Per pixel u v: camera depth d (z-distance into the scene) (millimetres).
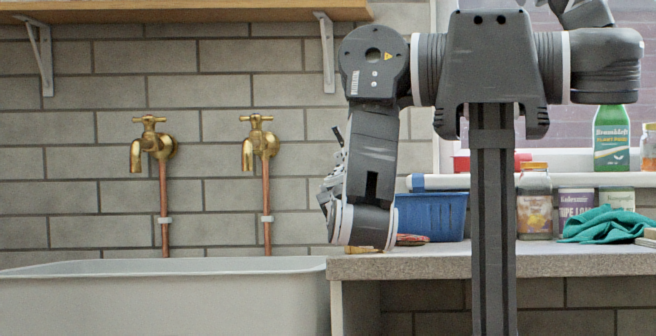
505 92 1241
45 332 1613
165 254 2063
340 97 2076
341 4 1904
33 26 2034
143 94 2057
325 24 2054
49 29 2028
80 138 2058
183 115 2064
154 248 2086
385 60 1249
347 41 1256
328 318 1802
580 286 2135
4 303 1604
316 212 2095
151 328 1621
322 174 2089
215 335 1627
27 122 2050
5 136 2051
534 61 1241
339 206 1211
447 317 2128
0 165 2056
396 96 1254
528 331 2139
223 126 2070
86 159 2063
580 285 2135
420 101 1280
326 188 1428
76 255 2079
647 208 2127
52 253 2076
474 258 1289
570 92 1301
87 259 2081
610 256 1508
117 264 2017
